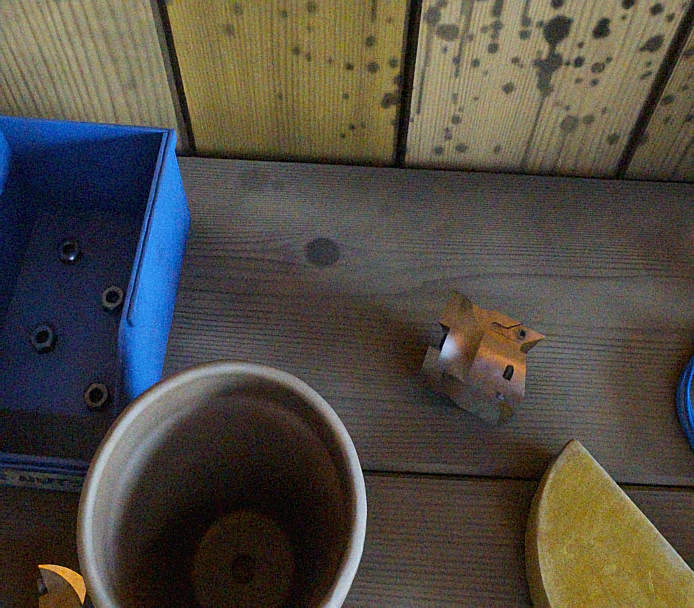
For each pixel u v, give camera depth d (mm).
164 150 401
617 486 372
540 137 479
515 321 402
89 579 278
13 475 370
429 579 378
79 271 450
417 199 483
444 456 407
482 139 483
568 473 376
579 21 407
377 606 372
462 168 505
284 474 358
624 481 406
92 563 281
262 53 435
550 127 471
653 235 474
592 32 412
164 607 326
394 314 445
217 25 421
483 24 411
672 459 409
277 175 489
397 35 421
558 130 473
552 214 480
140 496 326
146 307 387
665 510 396
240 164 493
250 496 380
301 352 433
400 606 372
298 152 501
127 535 316
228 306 446
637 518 364
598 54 424
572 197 486
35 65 449
